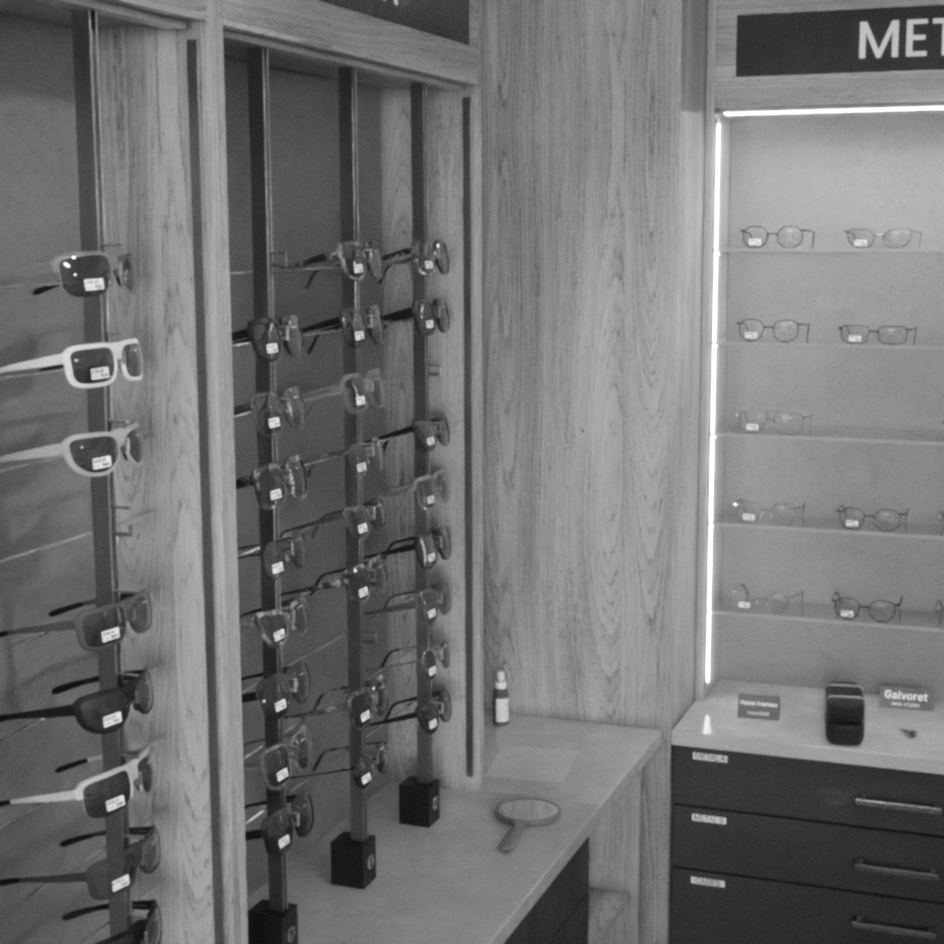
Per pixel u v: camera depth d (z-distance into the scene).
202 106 1.844
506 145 3.144
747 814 3.194
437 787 2.715
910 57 3.061
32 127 1.818
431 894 2.420
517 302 3.184
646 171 3.054
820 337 3.375
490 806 2.787
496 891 2.430
